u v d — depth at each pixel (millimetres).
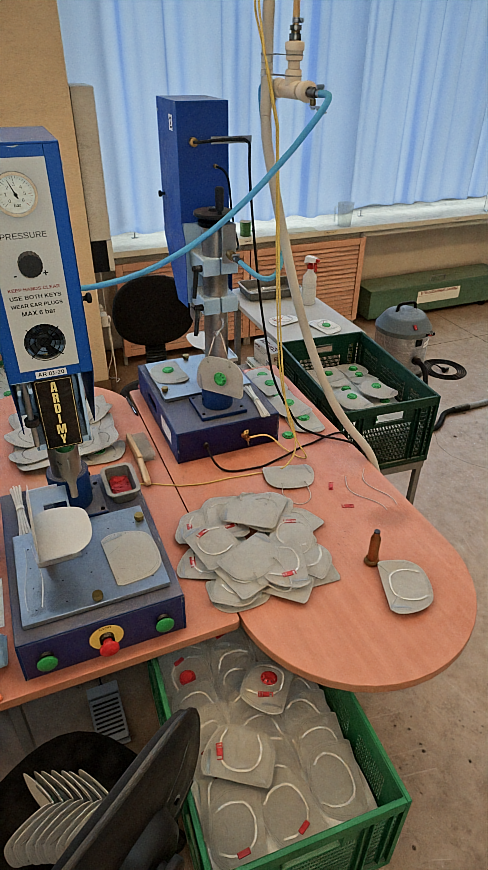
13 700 1126
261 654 1457
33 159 796
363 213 4312
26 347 964
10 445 1832
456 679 1979
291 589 1334
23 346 927
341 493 1656
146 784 854
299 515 1553
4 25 2465
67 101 2698
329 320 2758
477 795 1672
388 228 4090
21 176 794
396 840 1167
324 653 1217
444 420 3363
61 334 951
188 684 1377
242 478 1708
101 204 3022
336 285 4179
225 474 1722
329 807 1172
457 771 1727
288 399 2023
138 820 851
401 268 4718
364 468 1756
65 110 2714
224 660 1437
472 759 1757
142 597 1198
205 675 1406
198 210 1501
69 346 958
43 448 1065
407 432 2128
